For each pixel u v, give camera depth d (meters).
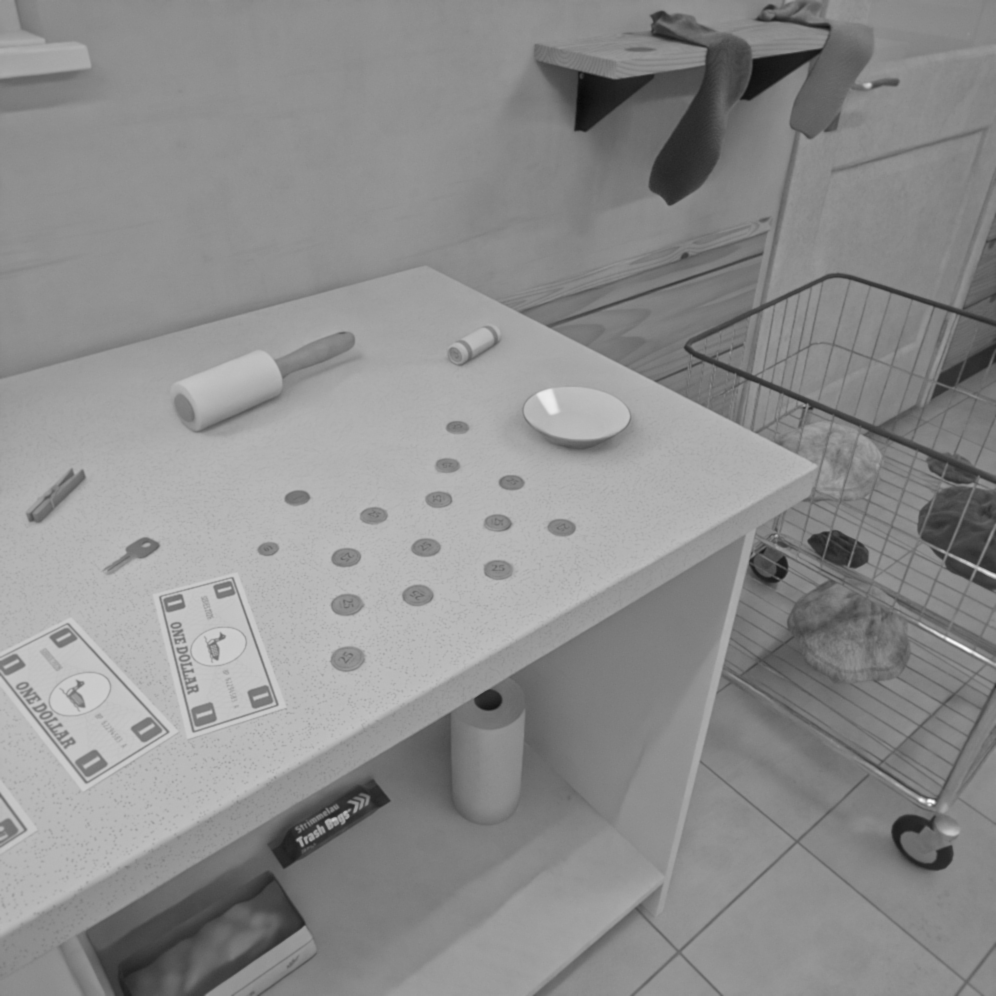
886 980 1.335
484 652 0.654
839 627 1.605
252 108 1.024
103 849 0.518
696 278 1.717
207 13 0.946
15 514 0.777
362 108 1.112
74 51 0.859
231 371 0.895
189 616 0.677
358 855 1.355
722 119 1.288
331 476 0.835
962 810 1.581
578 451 0.880
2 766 0.563
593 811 1.427
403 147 1.175
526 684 1.460
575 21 1.257
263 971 1.164
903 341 2.505
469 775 1.340
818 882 1.463
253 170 1.060
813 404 1.262
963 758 1.333
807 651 1.620
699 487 0.833
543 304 1.479
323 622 0.676
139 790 0.551
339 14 1.037
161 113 0.964
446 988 1.198
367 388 0.975
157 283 1.049
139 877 0.524
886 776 1.464
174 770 0.564
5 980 0.535
